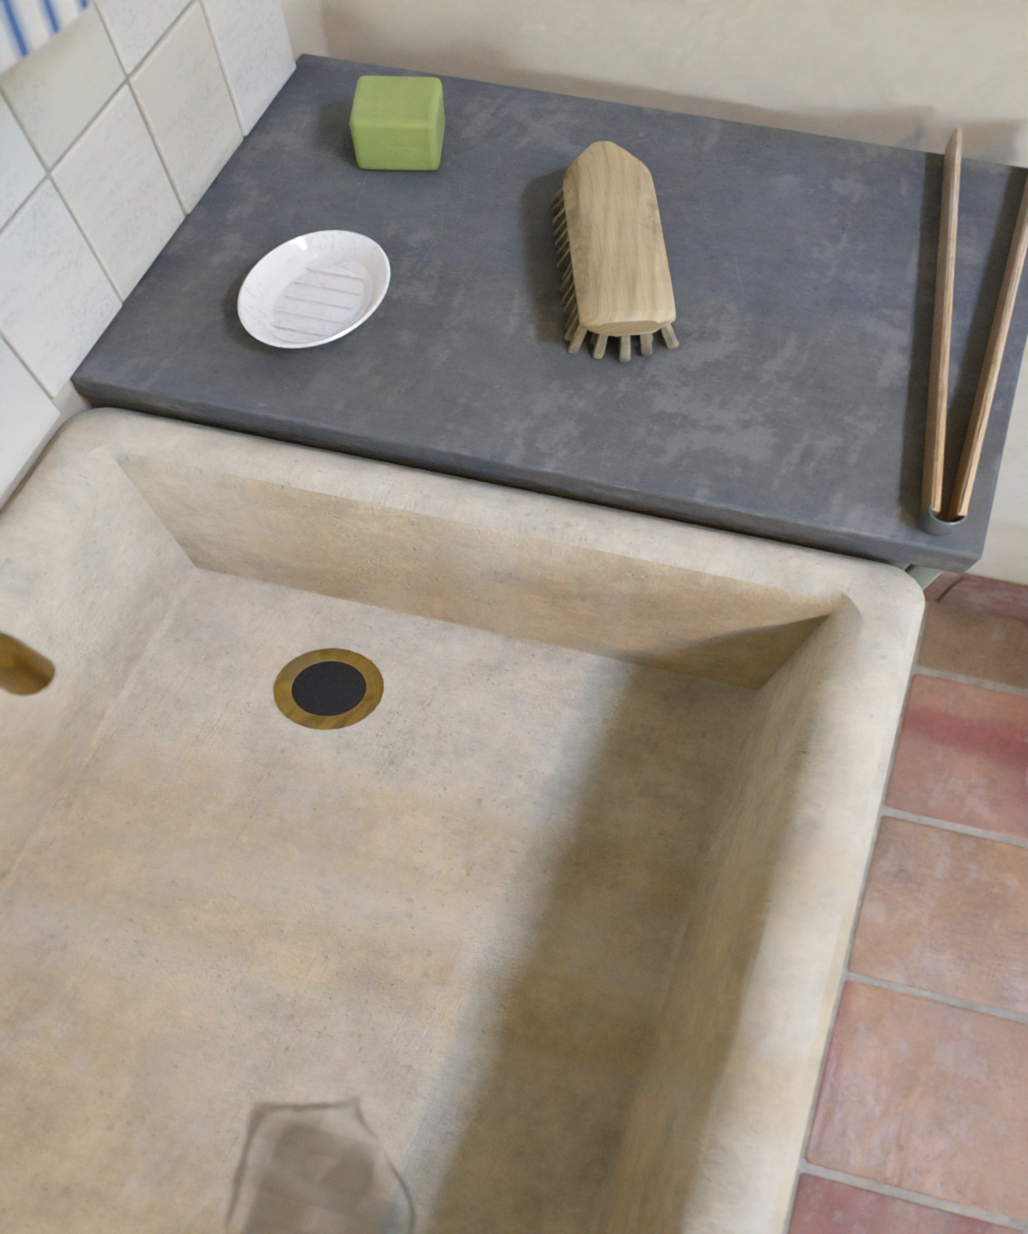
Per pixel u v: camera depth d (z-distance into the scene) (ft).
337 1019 2.281
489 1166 2.151
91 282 2.207
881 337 2.308
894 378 2.256
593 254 2.220
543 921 2.374
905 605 2.065
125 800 2.507
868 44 2.460
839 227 2.461
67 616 2.293
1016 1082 4.161
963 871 4.541
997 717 4.864
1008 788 4.709
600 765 2.542
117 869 2.432
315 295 2.351
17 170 1.886
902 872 4.540
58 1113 2.200
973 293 2.365
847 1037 4.240
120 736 2.582
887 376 2.258
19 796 2.352
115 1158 2.161
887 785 4.722
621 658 2.655
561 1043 2.257
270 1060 2.244
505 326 2.327
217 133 2.470
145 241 2.348
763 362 2.277
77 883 2.418
